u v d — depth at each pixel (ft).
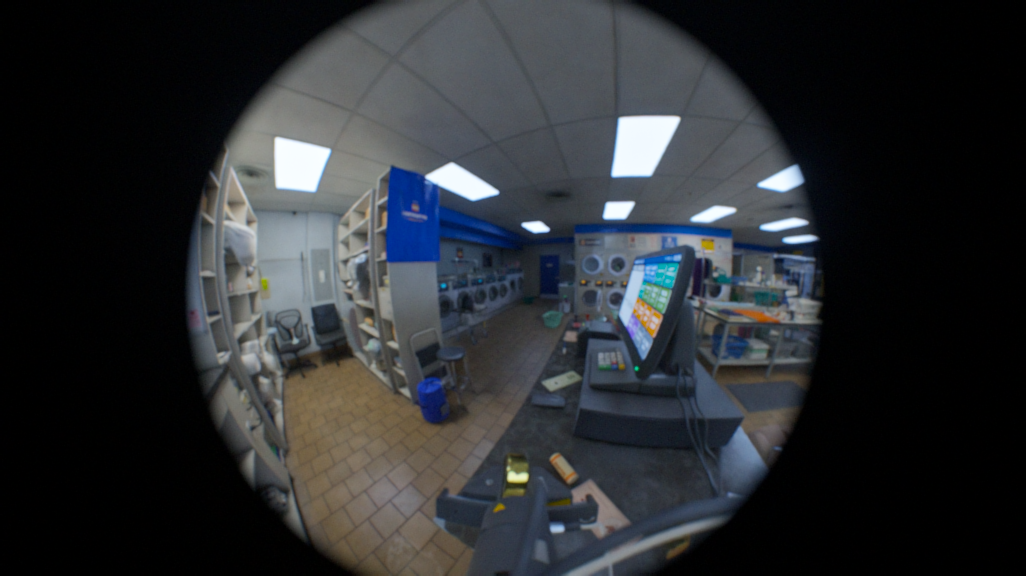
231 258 1.666
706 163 3.450
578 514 0.267
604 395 1.223
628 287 1.911
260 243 4.462
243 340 2.332
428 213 5.895
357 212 6.272
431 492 2.476
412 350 5.473
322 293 8.021
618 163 5.393
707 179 4.320
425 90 2.423
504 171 6.948
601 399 1.183
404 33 0.966
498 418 5.143
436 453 3.625
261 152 1.683
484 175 7.251
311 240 7.101
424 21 0.848
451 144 4.762
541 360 9.010
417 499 2.229
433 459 3.416
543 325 14.734
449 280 12.989
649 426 0.880
